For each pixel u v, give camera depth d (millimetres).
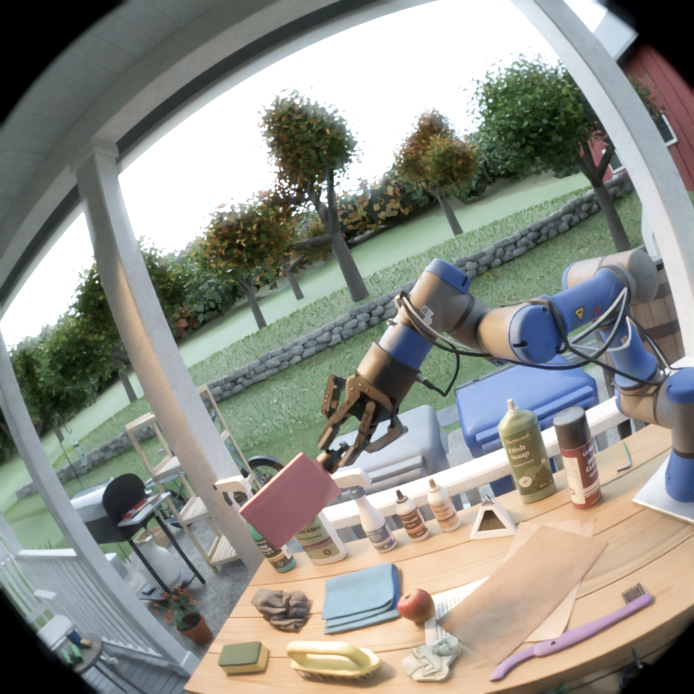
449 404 4201
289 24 943
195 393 1026
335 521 944
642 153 613
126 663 1474
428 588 611
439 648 432
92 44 558
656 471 556
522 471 700
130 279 911
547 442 819
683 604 268
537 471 693
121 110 804
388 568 678
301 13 753
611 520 526
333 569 794
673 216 628
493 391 1358
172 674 1374
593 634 329
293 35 1027
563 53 640
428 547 739
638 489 549
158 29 669
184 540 3387
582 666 297
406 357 491
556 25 570
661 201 633
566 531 570
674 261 688
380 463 1241
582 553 495
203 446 966
